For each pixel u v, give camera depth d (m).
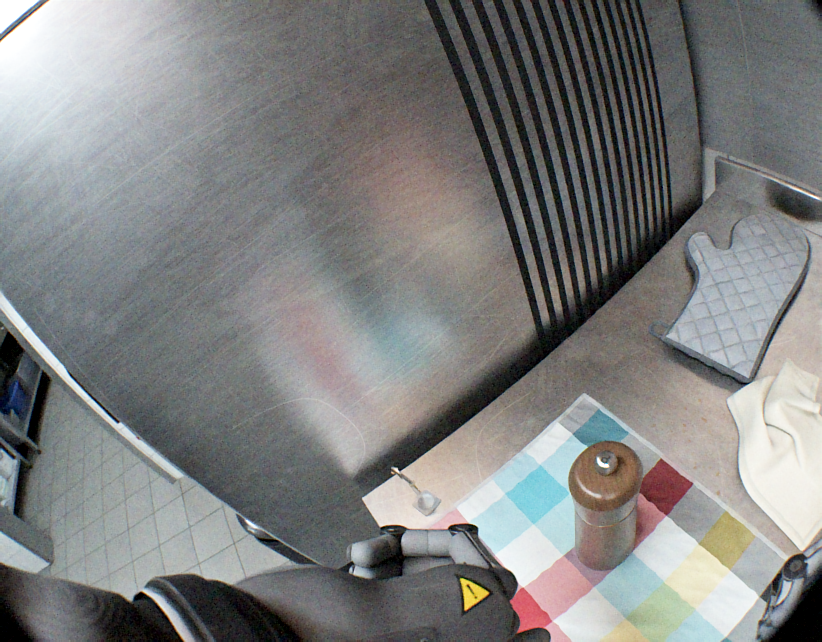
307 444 0.434
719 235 0.535
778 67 0.375
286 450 0.425
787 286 0.398
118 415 0.326
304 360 0.394
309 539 0.499
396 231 0.385
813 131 0.377
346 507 0.503
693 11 0.443
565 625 0.291
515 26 0.354
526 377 0.514
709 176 0.615
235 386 0.371
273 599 0.105
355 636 0.105
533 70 0.382
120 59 0.229
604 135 0.457
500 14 0.342
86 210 0.258
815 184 0.417
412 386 0.468
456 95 0.358
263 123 0.298
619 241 0.544
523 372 0.550
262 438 0.406
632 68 0.440
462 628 0.121
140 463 2.022
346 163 0.340
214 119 0.280
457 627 0.120
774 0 0.312
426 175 0.377
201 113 0.274
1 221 0.224
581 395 0.465
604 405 0.443
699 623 0.232
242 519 0.892
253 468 0.415
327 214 0.350
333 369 0.412
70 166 0.241
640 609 0.271
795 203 0.458
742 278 0.437
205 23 0.247
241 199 0.313
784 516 0.254
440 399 0.496
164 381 0.337
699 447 0.357
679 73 0.486
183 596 0.087
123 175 0.264
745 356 0.371
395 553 0.195
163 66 0.247
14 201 0.225
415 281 0.415
